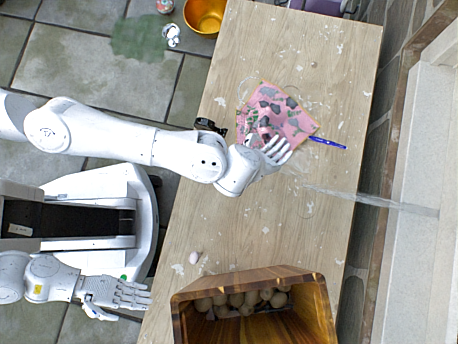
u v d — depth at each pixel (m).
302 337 0.651
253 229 0.926
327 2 1.314
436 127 0.866
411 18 0.957
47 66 1.860
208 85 1.014
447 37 0.839
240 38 1.042
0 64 1.869
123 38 1.887
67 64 1.859
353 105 0.989
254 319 0.814
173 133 0.612
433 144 0.858
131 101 1.806
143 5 1.920
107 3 1.928
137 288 0.827
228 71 1.021
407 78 0.959
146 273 1.387
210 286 0.620
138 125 0.600
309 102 0.994
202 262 0.912
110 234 1.174
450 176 0.811
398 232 0.817
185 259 0.915
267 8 1.060
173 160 0.593
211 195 0.948
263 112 0.956
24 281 0.703
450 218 0.774
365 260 0.887
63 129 0.555
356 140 0.968
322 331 0.605
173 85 1.820
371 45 1.025
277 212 0.933
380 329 0.788
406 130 0.889
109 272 1.265
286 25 1.046
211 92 1.009
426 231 0.816
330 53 1.024
